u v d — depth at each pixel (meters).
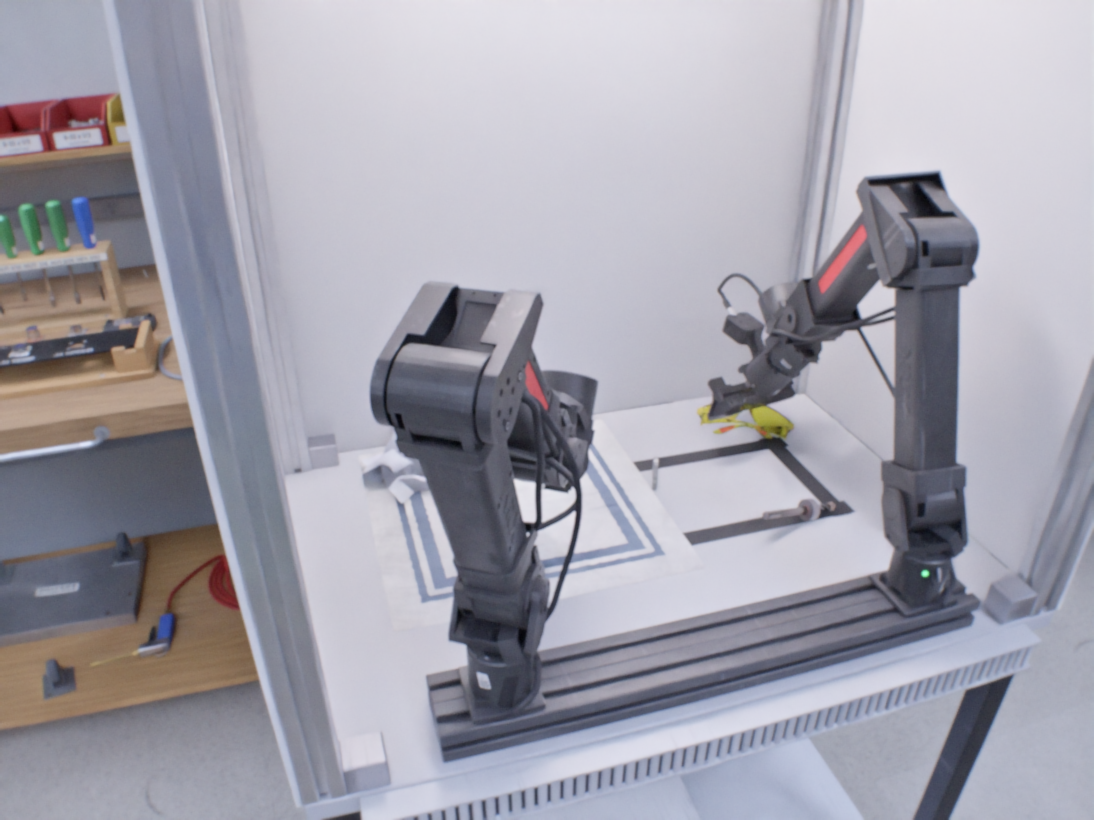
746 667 0.816
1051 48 0.813
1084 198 0.809
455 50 1.013
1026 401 0.928
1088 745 1.727
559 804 0.770
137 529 2.162
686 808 1.148
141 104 0.424
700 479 1.170
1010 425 0.957
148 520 2.159
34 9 1.516
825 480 1.164
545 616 0.754
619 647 0.843
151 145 0.436
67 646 1.770
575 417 0.822
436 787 0.742
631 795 1.168
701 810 1.384
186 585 1.953
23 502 2.026
